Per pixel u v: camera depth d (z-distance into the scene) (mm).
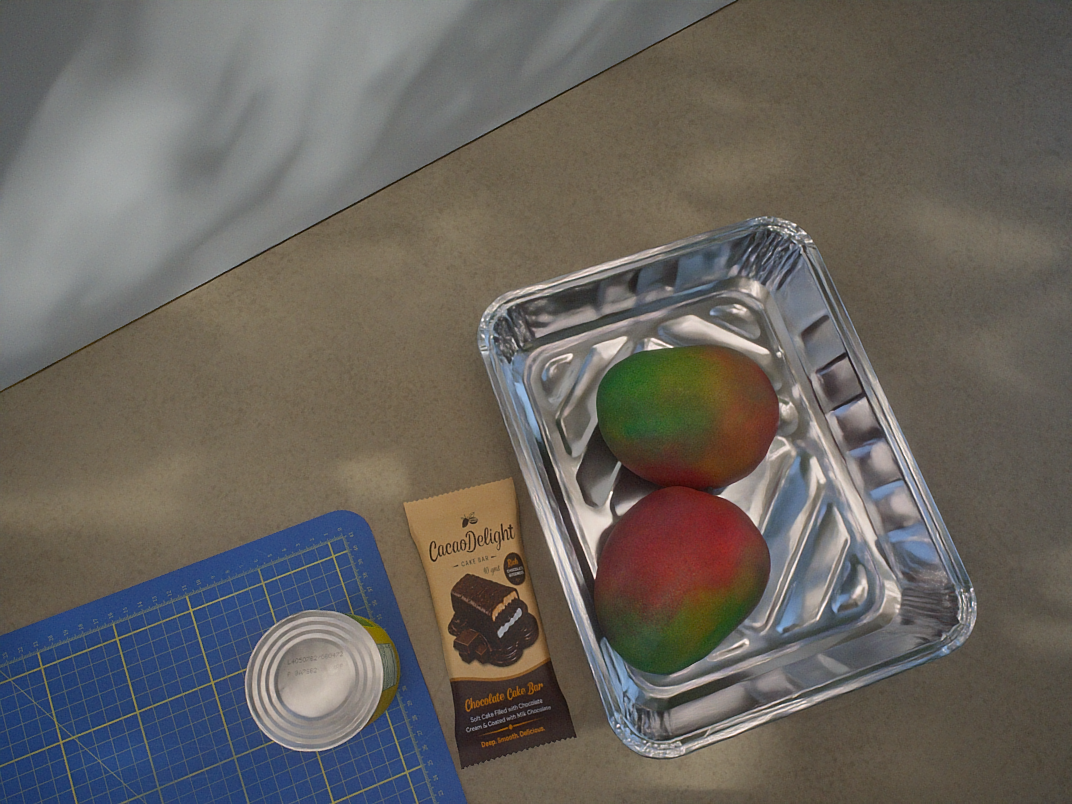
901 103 716
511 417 576
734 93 711
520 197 679
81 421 619
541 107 700
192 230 583
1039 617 615
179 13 424
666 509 543
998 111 719
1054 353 667
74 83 425
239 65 477
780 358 652
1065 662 608
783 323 659
